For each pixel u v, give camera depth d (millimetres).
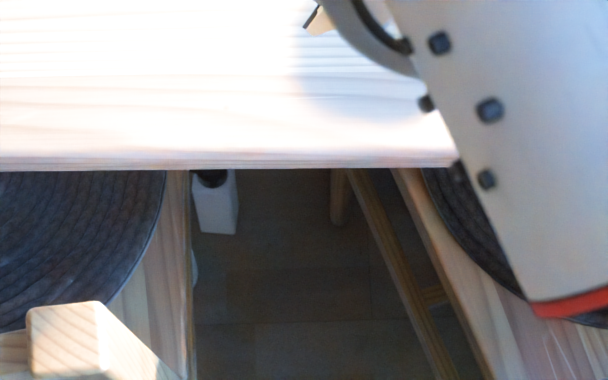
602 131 193
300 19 597
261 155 573
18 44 591
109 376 448
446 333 1305
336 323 1308
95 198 861
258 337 1301
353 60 588
